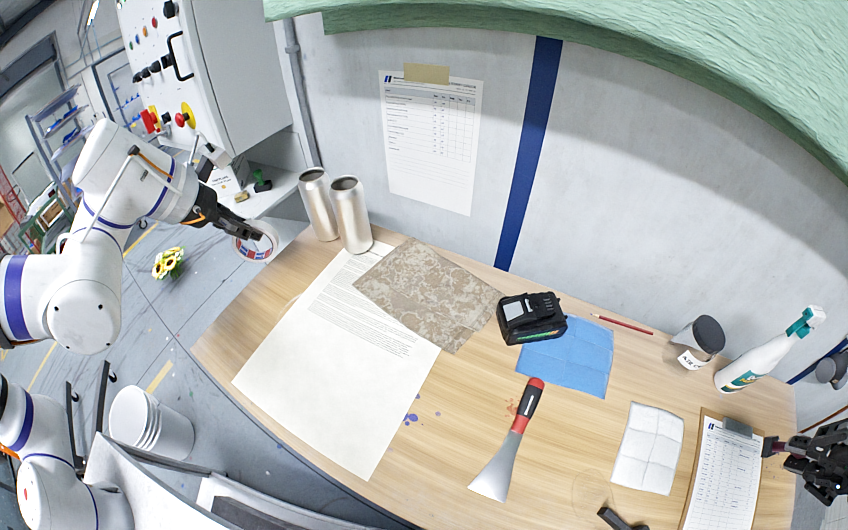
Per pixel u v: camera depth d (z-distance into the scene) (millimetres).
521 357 476
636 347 479
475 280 578
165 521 308
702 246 410
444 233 721
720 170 313
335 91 555
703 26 143
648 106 323
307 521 759
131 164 236
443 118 504
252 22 423
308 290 564
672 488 296
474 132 497
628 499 302
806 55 78
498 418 409
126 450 457
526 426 399
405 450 377
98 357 1166
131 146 231
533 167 492
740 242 356
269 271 596
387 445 380
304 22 447
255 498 784
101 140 184
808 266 272
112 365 1158
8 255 85
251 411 396
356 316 527
